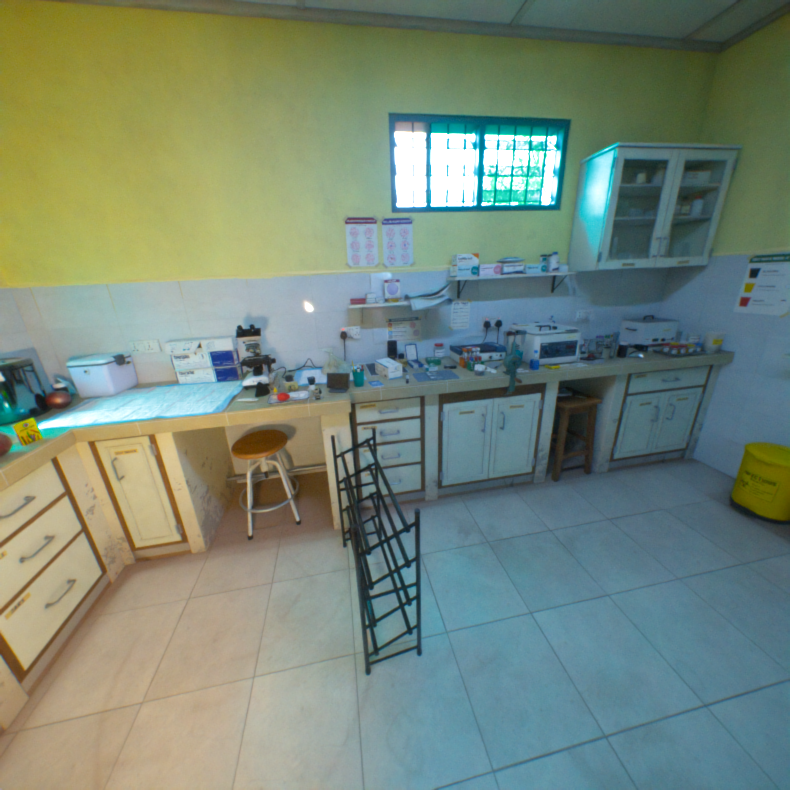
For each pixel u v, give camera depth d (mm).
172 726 1085
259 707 1123
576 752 983
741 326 2080
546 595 1464
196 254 1897
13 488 1192
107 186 1722
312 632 1356
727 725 1025
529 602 1436
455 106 1896
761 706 1065
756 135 1929
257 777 964
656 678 1150
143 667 1259
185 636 1364
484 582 1540
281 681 1194
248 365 1813
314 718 1088
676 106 2121
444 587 1524
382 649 1281
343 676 1200
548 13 1729
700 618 1339
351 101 1798
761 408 2020
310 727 1066
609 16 1770
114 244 1810
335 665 1235
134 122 1660
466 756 986
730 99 2033
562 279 2250
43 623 1255
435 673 1196
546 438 2130
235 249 1925
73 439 1420
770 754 961
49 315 1853
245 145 1775
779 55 1804
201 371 1971
